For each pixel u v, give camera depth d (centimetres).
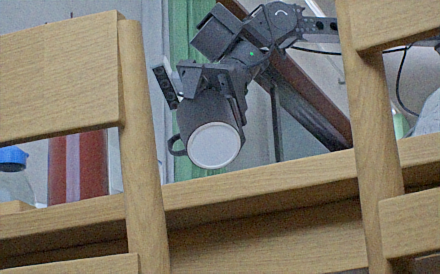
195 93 142.3
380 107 65.2
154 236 73.3
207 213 94.3
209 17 157.6
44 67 77.9
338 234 91.7
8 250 104.1
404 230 61.9
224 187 91.3
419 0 63.2
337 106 435.0
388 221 62.7
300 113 427.7
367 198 64.4
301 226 93.5
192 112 140.1
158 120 244.2
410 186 89.8
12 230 99.8
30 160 200.0
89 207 96.8
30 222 99.2
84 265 73.8
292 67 386.7
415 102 542.9
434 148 84.0
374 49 64.7
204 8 254.0
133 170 74.5
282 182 89.0
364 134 64.9
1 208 107.2
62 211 98.0
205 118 137.4
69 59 77.4
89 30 77.7
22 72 78.5
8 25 201.6
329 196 91.3
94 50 77.0
